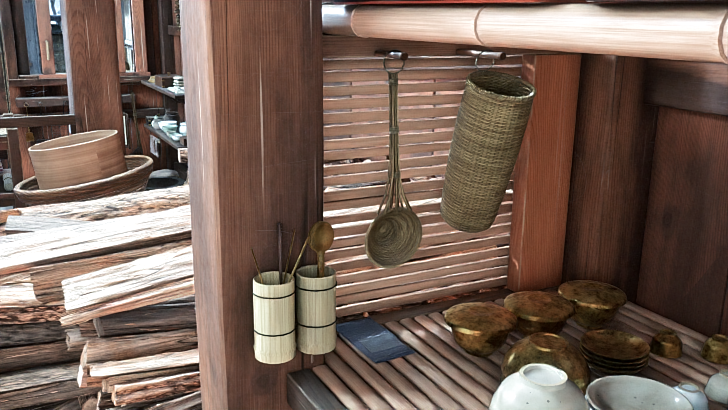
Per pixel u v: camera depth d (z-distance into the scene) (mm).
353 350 1379
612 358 1242
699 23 595
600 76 1518
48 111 5323
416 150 1471
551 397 859
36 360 1836
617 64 1480
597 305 1406
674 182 1542
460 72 1475
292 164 1178
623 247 1614
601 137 1535
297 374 1262
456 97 1486
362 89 1381
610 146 1525
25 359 1820
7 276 1879
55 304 1855
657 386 1120
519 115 1266
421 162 1484
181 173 5553
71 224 2018
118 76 2966
